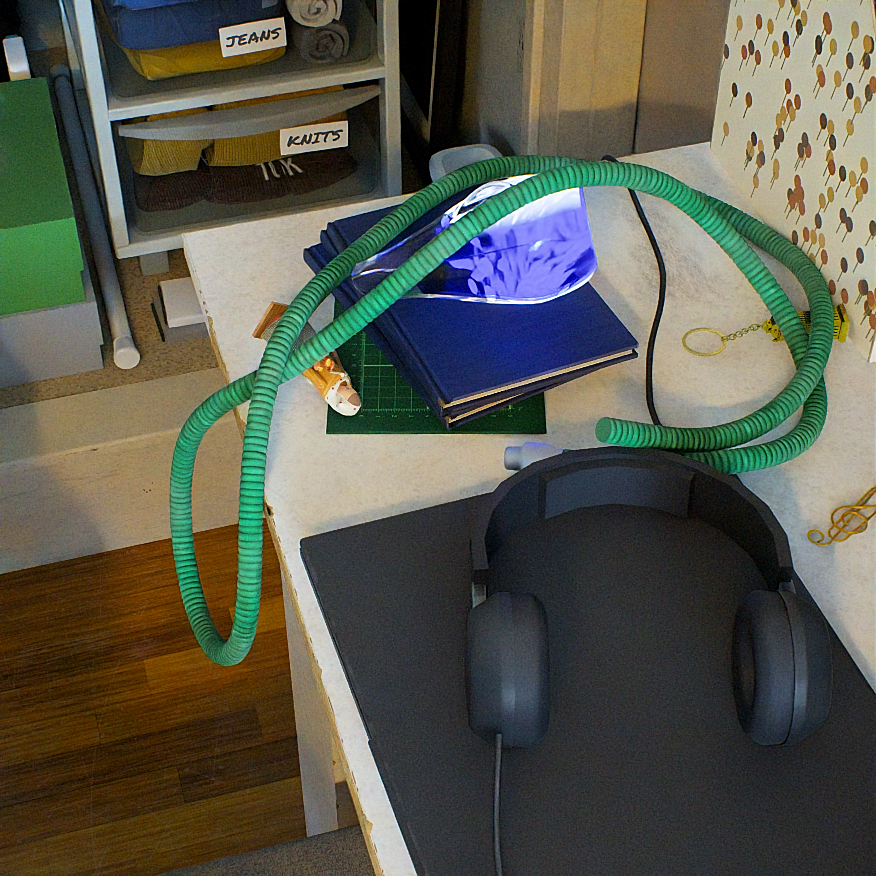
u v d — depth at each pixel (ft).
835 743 2.645
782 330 3.392
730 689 2.723
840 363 3.414
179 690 5.784
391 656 2.773
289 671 5.844
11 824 5.393
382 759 2.628
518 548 2.949
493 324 3.325
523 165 3.709
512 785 2.589
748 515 2.870
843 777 2.599
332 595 2.870
